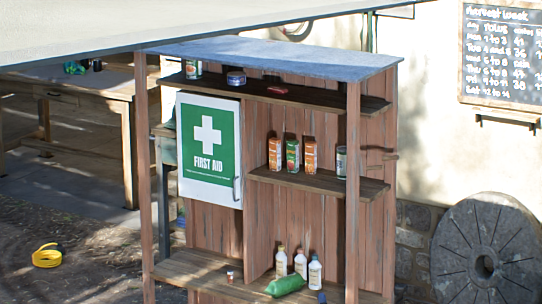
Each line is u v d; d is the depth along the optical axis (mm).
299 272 4852
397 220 6895
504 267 6269
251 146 4756
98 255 7700
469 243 6380
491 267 6615
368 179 4641
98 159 9041
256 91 4693
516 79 6233
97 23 722
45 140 9778
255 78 4892
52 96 8790
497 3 6195
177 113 4962
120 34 638
